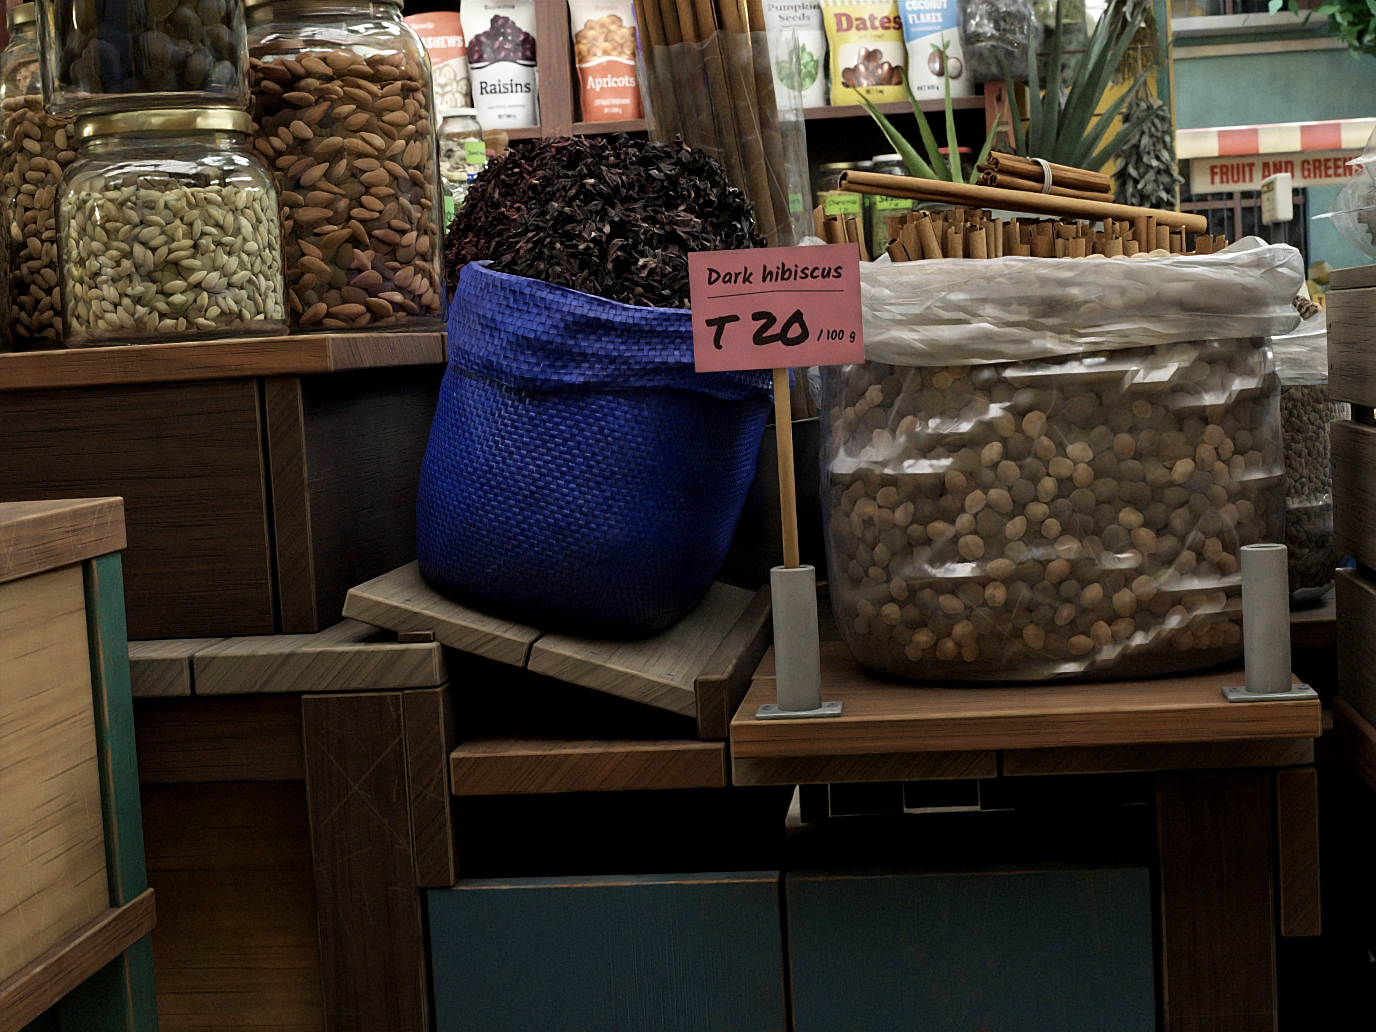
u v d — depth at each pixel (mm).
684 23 1582
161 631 1274
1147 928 1161
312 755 1203
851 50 5474
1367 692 1234
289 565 1261
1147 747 1155
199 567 1268
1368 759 1218
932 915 1174
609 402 1190
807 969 1184
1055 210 1810
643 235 1229
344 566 1324
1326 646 1375
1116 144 4320
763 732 1126
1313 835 1145
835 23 5481
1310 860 1146
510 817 1356
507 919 1200
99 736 1132
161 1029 1294
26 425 1272
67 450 1271
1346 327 1246
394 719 1196
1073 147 4321
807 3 5506
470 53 5596
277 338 1248
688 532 1257
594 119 5572
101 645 1130
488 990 1205
